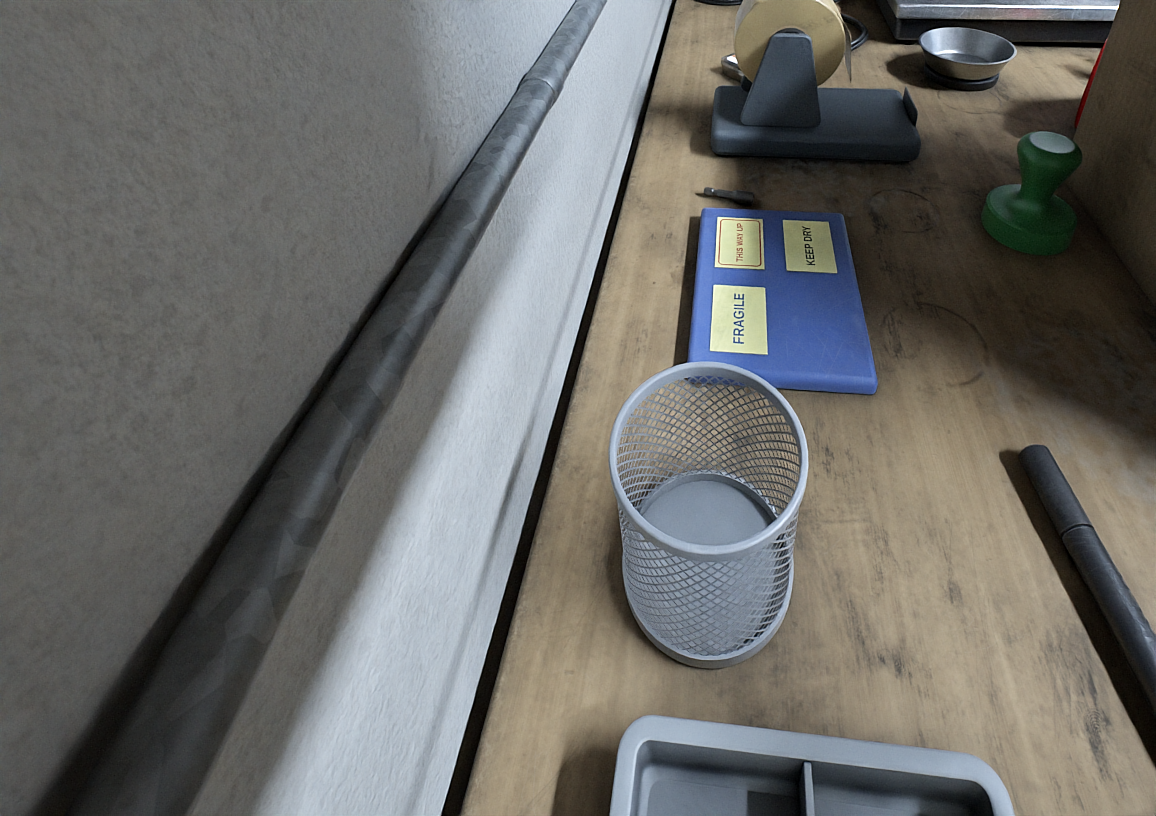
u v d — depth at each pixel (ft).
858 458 1.166
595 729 0.854
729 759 0.781
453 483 0.832
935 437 1.197
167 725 0.353
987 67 2.268
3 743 0.316
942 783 0.751
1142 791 0.791
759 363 1.295
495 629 1.000
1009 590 0.980
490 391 0.953
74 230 0.344
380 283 0.646
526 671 0.910
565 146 1.339
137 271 0.381
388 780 0.687
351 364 0.556
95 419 0.358
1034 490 1.108
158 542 0.400
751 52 1.913
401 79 0.676
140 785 0.333
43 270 0.329
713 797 0.787
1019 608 0.960
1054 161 1.512
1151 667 0.857
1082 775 0.804
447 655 0.827
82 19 0.345
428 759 0.781
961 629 0.939
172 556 0.411
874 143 1.924
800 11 1.834
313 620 0.554
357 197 0.602
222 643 0.387
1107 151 1.643
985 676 0.891
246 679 0.388
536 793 0.804
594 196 1.632
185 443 0.418
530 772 0.820
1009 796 0.790
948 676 0.893
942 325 1.423
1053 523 1.044
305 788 0.549
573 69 1.388
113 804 0.326
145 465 0.390
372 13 0.619
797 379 1.269
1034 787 0.796
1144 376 1.298
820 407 1.257
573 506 1.106
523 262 1.088
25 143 0.319
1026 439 1.189
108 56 0.360
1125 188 1.561
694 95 2.382
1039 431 1.202
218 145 0.439
